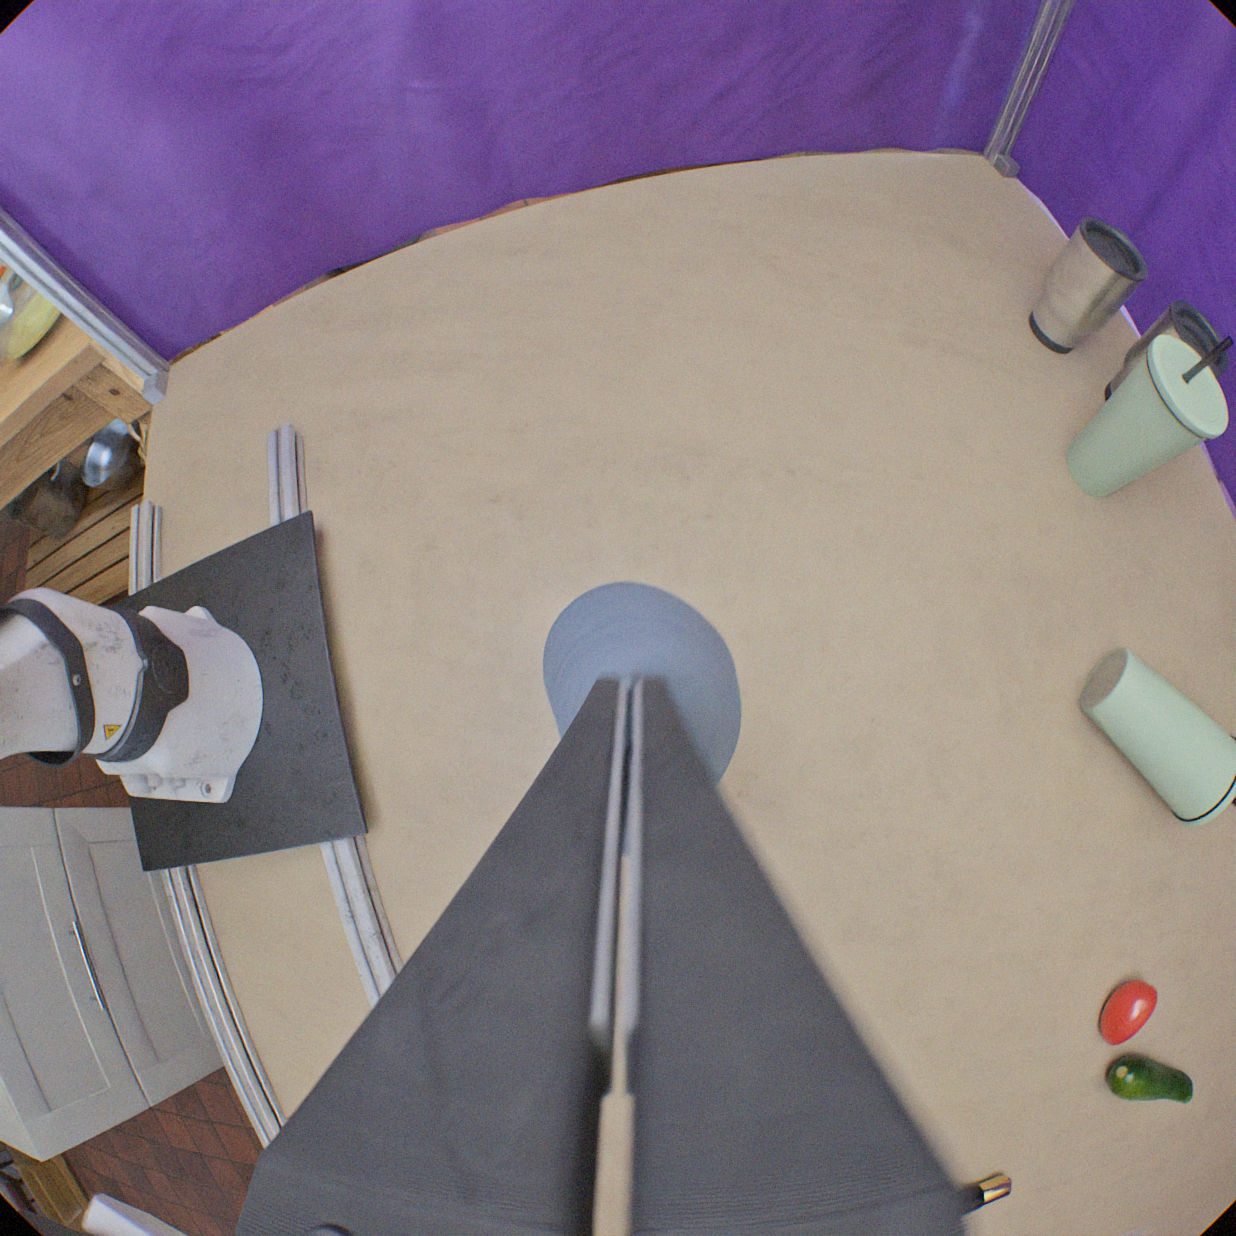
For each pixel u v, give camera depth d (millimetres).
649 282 572
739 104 529
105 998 807
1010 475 494
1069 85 400
